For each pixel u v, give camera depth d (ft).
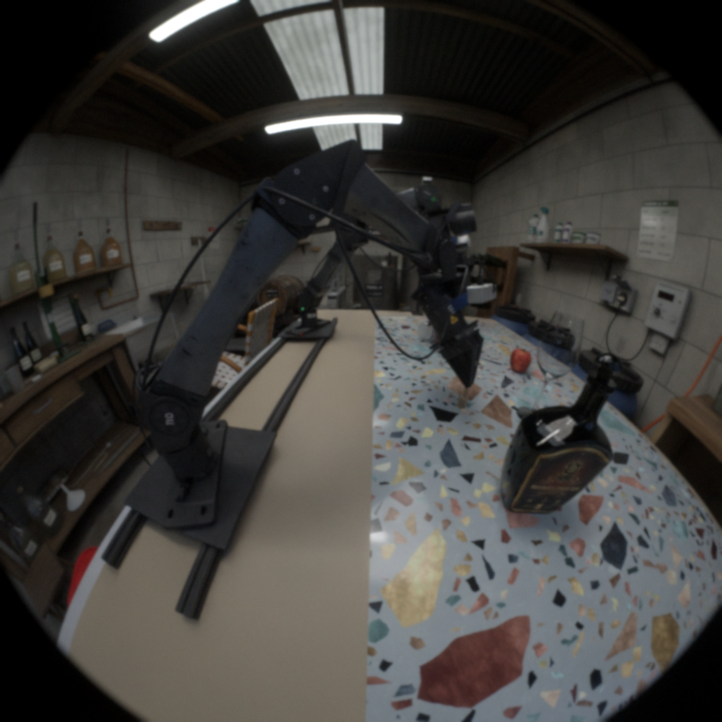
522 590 0.454
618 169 1.524
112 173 2.043
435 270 1.908
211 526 0.577
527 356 1.785
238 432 1.028
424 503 0.828
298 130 5.581
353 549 0.653
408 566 0.596
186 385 0.577
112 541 0.370
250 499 0.788
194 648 0.228
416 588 0.524
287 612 0.428
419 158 7.190
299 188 0.531
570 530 0.605
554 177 3.141
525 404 1.458
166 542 0.514
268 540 0.644
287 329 2.556
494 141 5.405
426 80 3.129
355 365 1.946
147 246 4.128
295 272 9.962
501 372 1.914
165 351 5.587
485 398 1.531
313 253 9.517
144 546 0.458
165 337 4.208
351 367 1.910
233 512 0.648
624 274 2.134
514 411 1.386
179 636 0.241
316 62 2.488
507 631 0.342
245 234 0.524
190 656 0.198
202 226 6.257
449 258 1.081
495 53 1.614
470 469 0.979
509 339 2.837
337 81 3.304
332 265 2.042
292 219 0.568
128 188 2.741
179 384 0.560
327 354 2.137
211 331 0.575
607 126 1.226
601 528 0.559
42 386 1.133
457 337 1.132
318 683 0.239
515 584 0.480
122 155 2.023
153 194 3.650
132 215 3.244
